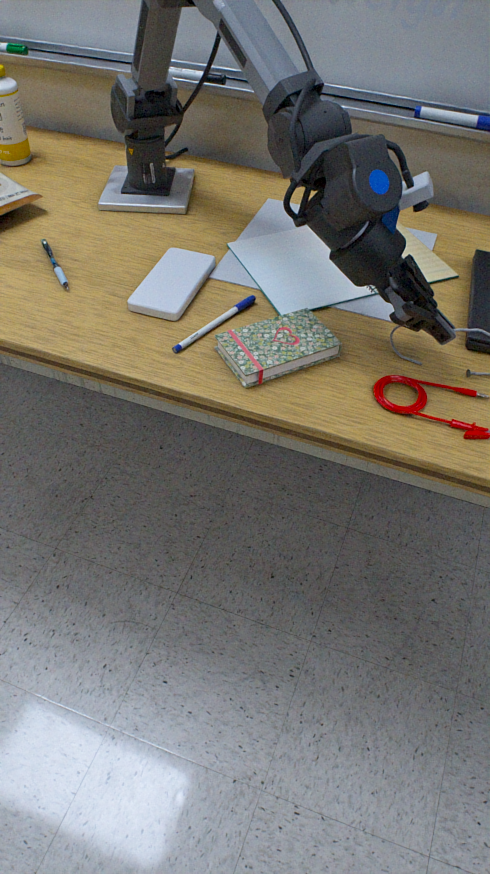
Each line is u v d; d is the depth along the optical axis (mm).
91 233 981
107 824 1071
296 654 1295
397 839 1070
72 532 1478
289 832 1073
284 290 882
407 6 907
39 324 822
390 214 659
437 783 1133
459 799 1116
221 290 887
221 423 814
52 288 878
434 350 813
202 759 1150
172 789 1114
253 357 755
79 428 1705
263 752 1162
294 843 1062
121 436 1691
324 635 1326
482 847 1063
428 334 835
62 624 1321
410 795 1119
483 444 703
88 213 1024
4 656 1268
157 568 1422
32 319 828
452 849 1061
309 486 1597
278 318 811
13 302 853
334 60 994
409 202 641
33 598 1359
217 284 897
